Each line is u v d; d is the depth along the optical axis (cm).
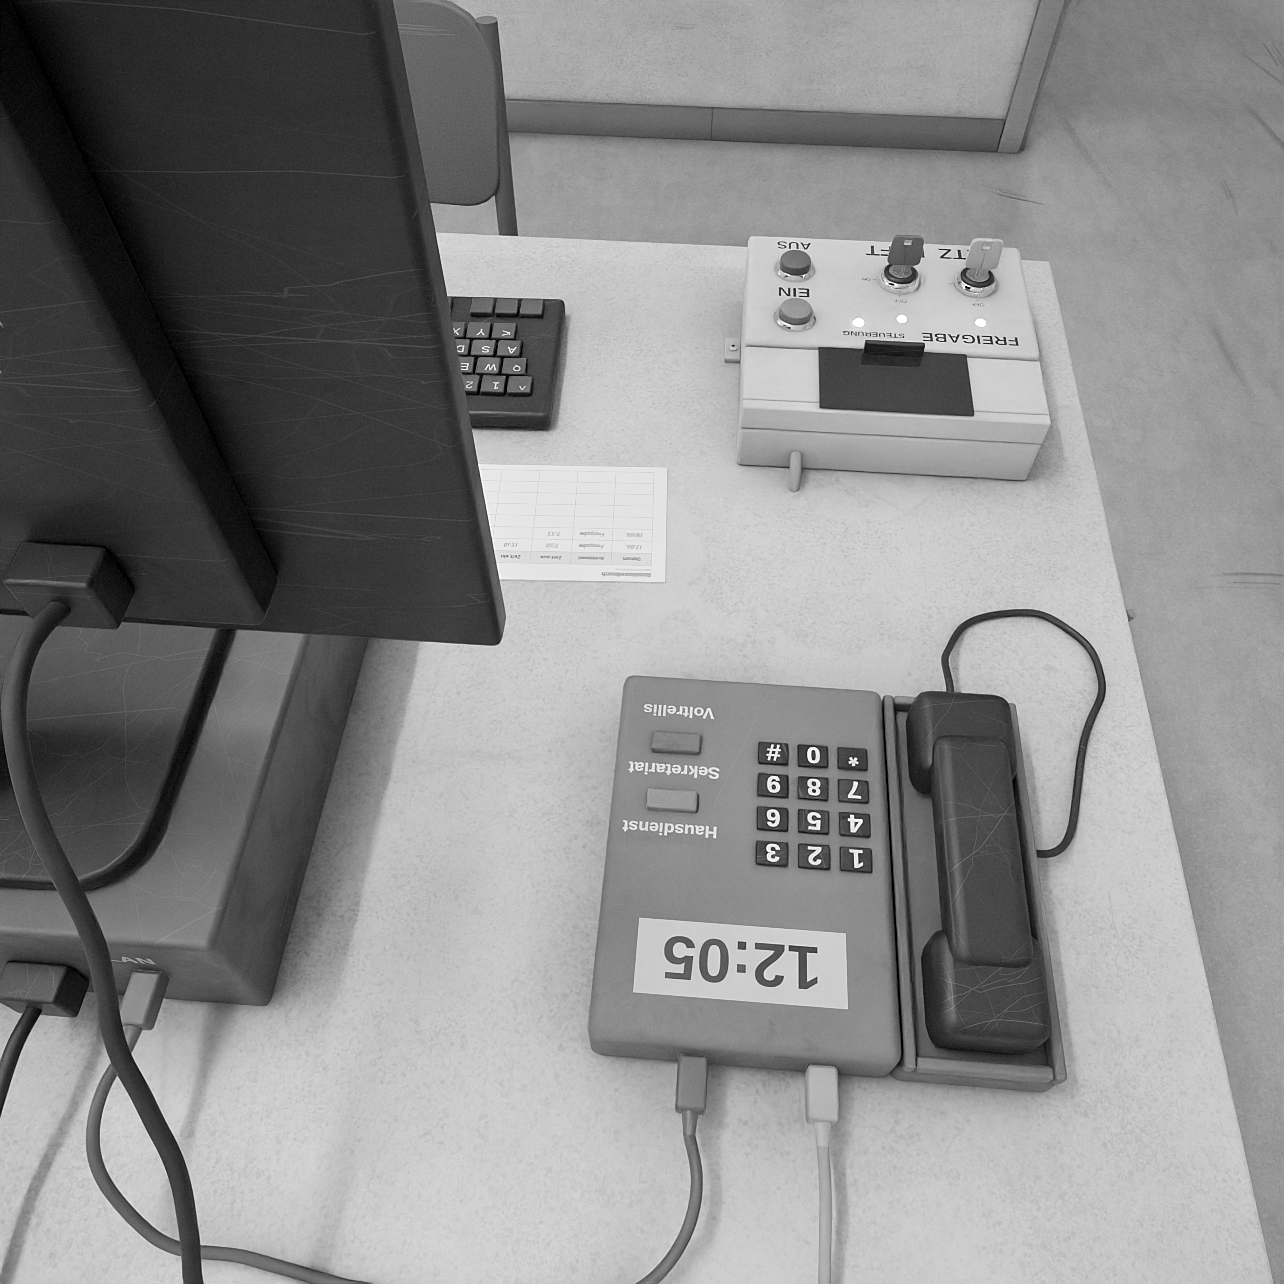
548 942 55.4
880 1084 51.5
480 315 81.0
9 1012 53.5
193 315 30.4
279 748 52.0
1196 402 186.3
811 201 220.0
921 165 227.2
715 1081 51.6
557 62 222.4
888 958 50.9
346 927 55.9
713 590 68.3
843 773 56.5
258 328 30.6
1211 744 148.0
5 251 26.2
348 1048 52.5
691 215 217.3
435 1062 52.1
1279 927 133.3
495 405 75.6
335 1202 48.6
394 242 27.9
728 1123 50.5
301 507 37.1
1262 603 161.7
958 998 47.8
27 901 47.0
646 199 220.5
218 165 26.4
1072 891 56.9
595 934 55.7
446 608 41.5
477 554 38.6
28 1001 48.4
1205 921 133.8
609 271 86.7
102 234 27.3
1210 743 148.1
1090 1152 49.8
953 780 53.2
